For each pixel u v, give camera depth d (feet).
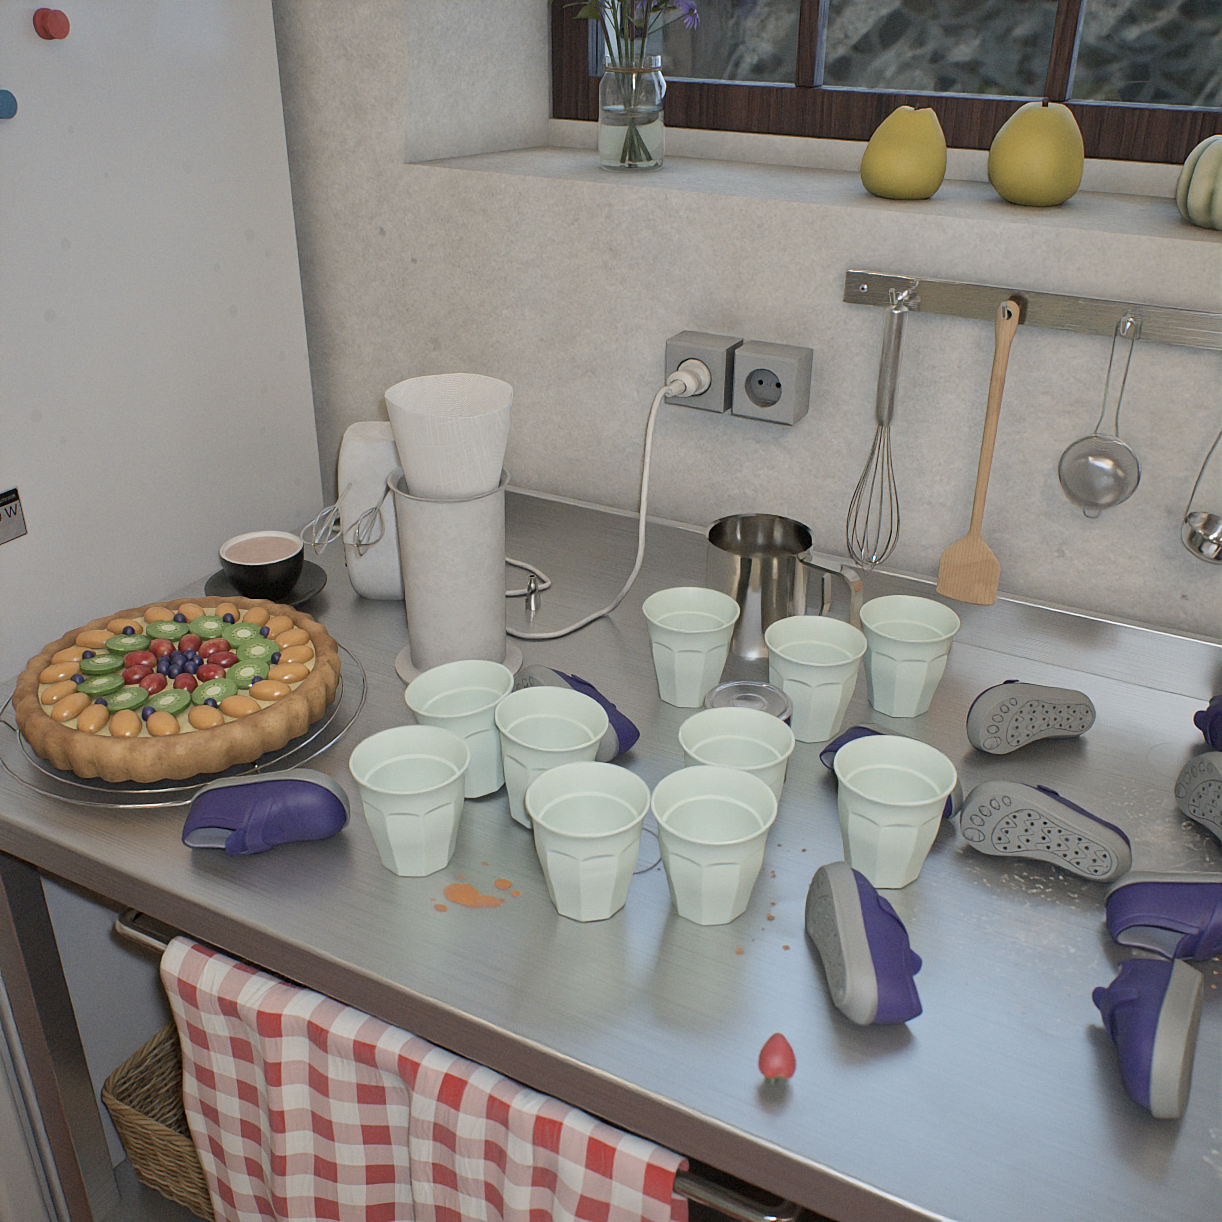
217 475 4.741
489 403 3.822
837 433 4.241
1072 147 3.843
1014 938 2.976
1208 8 14.232
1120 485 3.864
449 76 4.663
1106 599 4.024
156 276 4.277
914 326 3.968
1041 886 3.142
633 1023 2.731
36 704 3.509
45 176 3.821
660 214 4.224
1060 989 2.831
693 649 3.729
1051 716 3.643
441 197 4.600
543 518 4.872
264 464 4.953
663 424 4.551
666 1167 2.692
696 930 2.991
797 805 3.432
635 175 4.427
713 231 4.158
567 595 4.533
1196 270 3.524
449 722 3.273
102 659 3.719
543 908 3.056
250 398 4.803
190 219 4.351
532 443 4.859
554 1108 2.826
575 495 4.866
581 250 4.419
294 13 4.576
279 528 5.116
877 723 3.559
